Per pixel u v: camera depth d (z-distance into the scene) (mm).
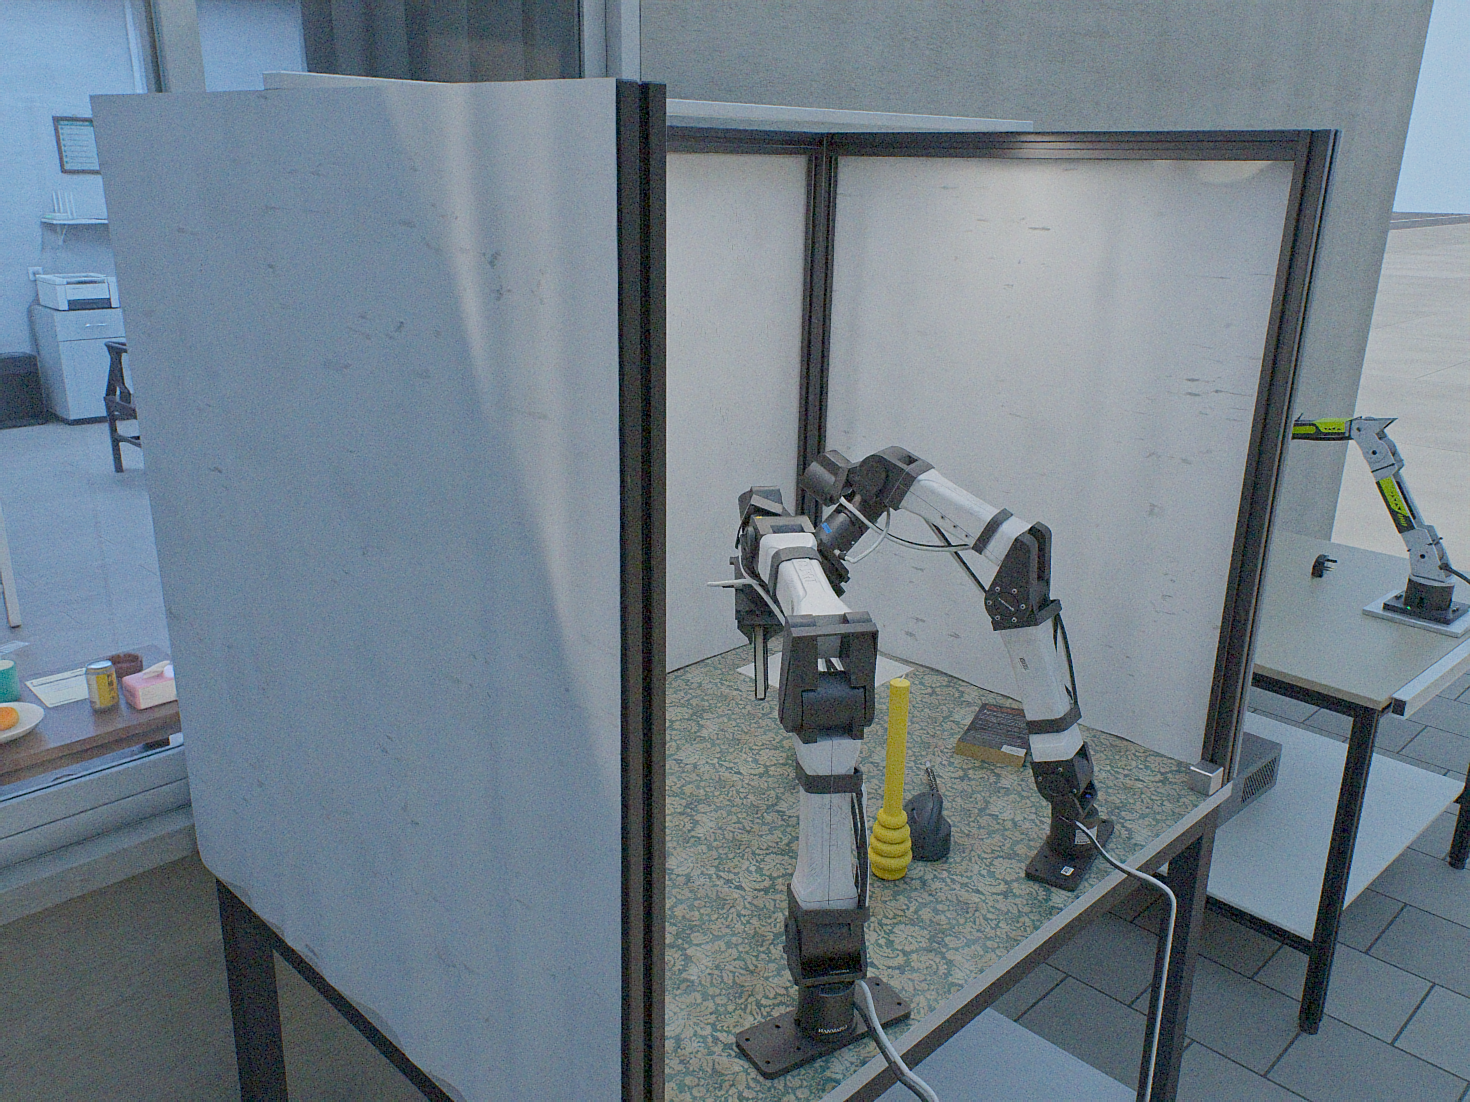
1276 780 3275
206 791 1590
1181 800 1869
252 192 1157
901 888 1625
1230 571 1826
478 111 888
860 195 2219
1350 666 2589
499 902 1124
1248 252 1757
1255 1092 2527
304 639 1285
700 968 1457
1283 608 2920
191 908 1804
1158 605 1970
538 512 948
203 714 1547
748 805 1824
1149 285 1869
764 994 1415
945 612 2287
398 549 1111
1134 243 1876
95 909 1702
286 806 1419
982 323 2097
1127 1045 2647
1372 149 4449
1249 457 1771
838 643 1298
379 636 1163
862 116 1653
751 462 2319
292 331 1166
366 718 1231
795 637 1235
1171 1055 2058
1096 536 2025
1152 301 1870
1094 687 2082
